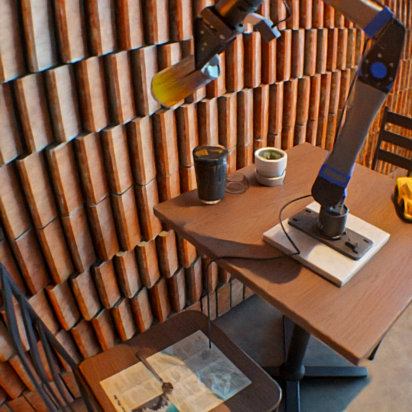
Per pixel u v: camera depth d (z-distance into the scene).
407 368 1.244
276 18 1.064
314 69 1.295
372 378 1.235
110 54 0.803
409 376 1.210
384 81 0.534
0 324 0.901
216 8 0.613
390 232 0.802
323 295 0.658
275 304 0.667
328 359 1.338
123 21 0.775
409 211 0.817
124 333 1.207
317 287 0.676
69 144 0.847
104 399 0.779
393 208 0.883
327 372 1.247
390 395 1.156
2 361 0.946
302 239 0.771
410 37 1.706
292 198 0.938
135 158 0.978
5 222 0.794
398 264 0.710
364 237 0.750
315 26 1.201
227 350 0.901
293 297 0.659
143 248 1.109
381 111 1.806
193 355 0.891
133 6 0.774
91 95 0.806
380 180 1.005
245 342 1.442
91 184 0.906
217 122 1.119
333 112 1.474
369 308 0.620
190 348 0.909
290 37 1.153
